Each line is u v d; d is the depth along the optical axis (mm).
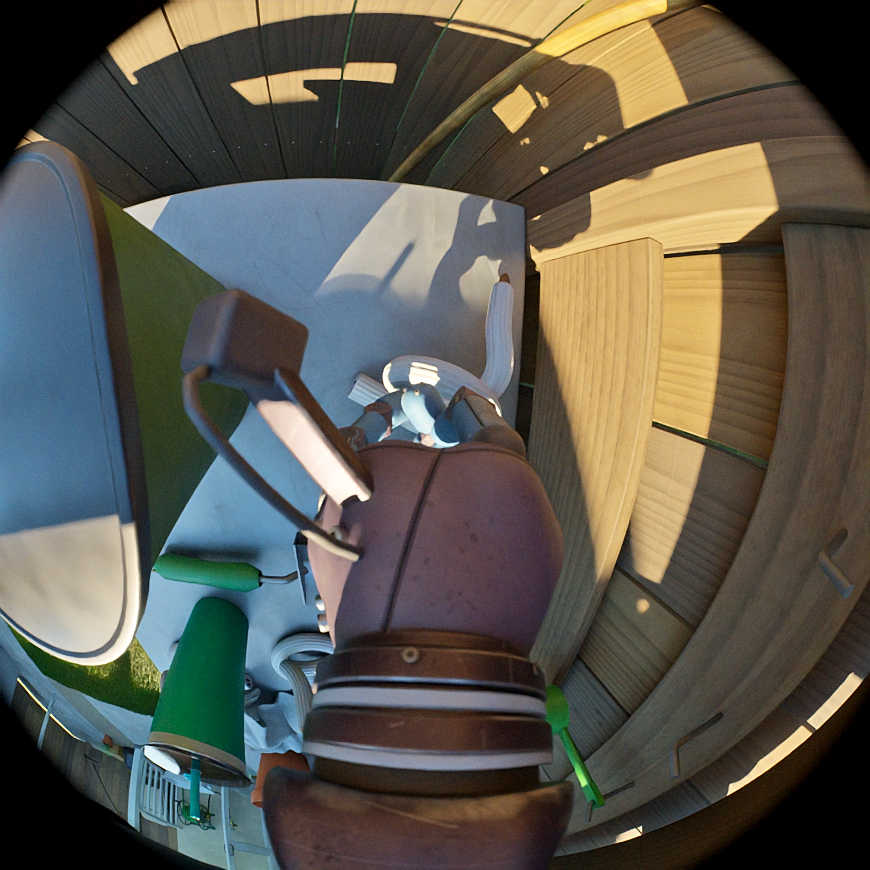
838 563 59
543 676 62
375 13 175
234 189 195
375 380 282
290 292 240
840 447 67
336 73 317
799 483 90
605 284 219
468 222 265
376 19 189
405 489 81
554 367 294
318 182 217
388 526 76
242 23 122
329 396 274
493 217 270
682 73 94
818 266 63
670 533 219
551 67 235
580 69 196
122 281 53
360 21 189
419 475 84
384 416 188
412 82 366
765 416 140
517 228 279
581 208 207
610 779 160
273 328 63
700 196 110
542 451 321
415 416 170
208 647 217
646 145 176
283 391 67
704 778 96
